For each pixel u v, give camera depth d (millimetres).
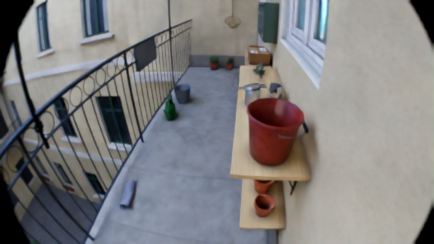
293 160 775
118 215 1394
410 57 200
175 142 2192
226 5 3452
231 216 1462
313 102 737
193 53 4083
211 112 2702
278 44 1523
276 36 1554
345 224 385
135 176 1766
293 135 671
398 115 249
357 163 389
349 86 446
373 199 298
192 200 1584
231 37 3820
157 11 3594
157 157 1992
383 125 298
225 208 1525
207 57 4096
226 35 3806
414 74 196
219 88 3320
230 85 3409
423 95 178
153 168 1864
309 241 586
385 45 270
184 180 1759
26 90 590
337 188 473
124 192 1591
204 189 1682
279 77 1490
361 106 387
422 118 183
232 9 3436
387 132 283
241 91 1278
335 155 516
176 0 3448
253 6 3408
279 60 1490
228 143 2187
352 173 406
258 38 3708
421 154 180
